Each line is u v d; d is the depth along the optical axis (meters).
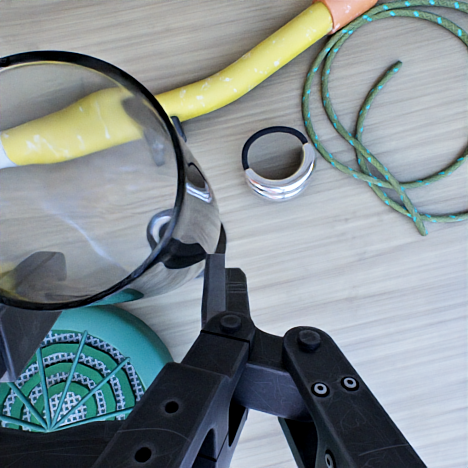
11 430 0.069
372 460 0.063
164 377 0.071
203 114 0.298
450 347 0.287
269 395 0.091
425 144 0.298
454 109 0.300
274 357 0.091
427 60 0.303
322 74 0.298
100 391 0.272
